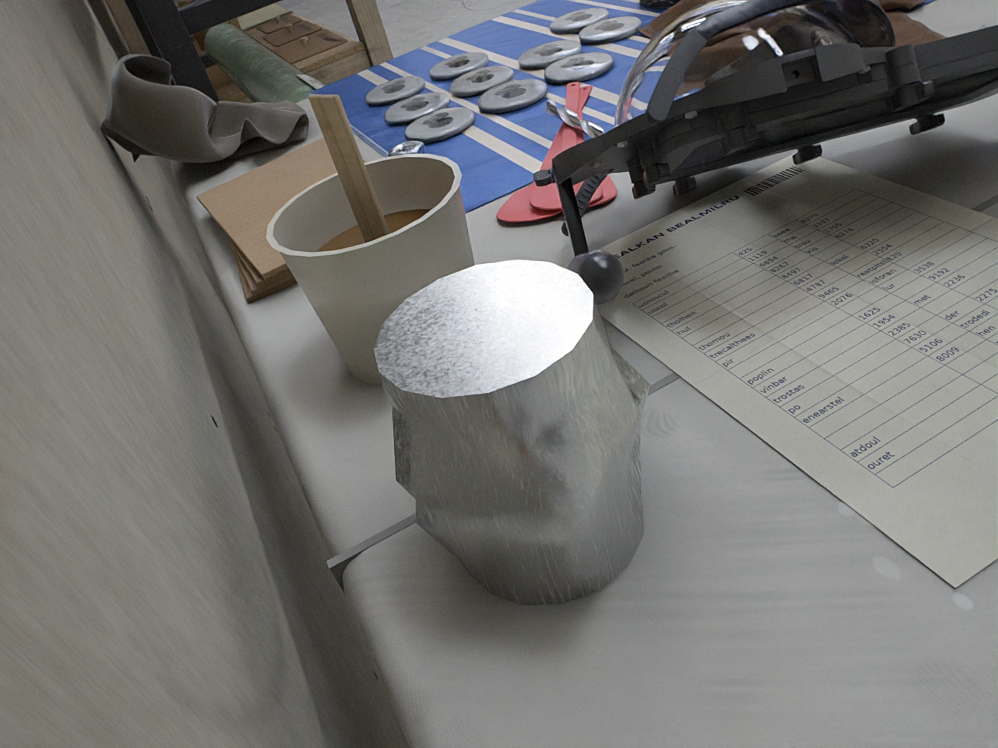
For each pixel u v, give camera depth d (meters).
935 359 0.284
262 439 0.708
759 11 0.303
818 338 0.309
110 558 0.178
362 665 0.577
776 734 0.198
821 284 0.336
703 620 0.229
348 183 0.335
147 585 0.194
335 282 0.319
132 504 0.216
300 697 0.305
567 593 0.242
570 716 0.216
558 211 0.443
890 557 0.228
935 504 0.237
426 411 0.210
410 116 0.630
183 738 0.165
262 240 0.484
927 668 0.201
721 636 0.223
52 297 0.240
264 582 0.355
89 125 0.583
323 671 0.390
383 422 0.340
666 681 0.217
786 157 0.431
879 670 0.204
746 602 0.229
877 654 0.207
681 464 0.278
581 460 0.214
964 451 0.250
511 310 0.226
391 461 0.319
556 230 0.434
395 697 0.241
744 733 0.200
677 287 0.361
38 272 0.238
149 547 0.211
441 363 0.214
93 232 0.371
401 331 0.232
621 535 0.240
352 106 0.713
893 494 0.244
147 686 0.161
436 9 4.274
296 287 0.461
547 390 0.204
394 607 0.261
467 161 0.542
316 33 2.538
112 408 0.246
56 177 0.346
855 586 0.224
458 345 0.219
